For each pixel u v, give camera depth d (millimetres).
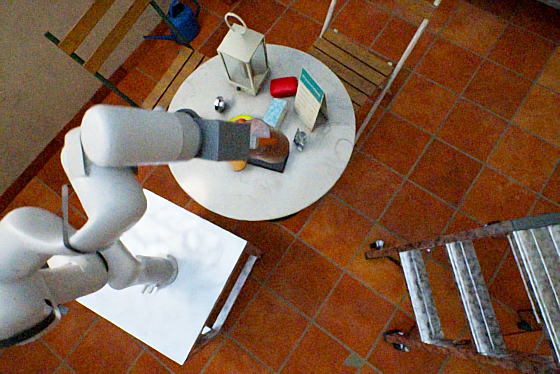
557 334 805
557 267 844
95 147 359
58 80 1666
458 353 1073
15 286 459
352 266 1608
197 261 1126
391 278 1580
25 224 427
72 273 697
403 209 1664
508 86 1798
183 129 426
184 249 1140
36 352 1611
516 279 1537
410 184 1694
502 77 1814
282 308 1581
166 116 414
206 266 1119
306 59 1092
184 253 1136
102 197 382
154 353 1570
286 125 1034
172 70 1421
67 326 1634
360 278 1590
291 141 1018
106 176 392
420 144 1748
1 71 1425
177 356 1050
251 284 1621
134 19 1243
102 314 1102
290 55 1101
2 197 1771
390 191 1693
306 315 1565
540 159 1679
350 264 1612
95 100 1918
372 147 1763
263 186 986
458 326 1504
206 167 1016
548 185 1641
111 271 820
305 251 1644
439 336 1238
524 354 925
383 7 1995
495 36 1885
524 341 1467
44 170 1874
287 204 966
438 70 1855
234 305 1601
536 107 1754
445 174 1695
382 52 1913
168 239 1154
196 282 1107
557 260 849
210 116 1062
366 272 1596
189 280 1111
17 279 463
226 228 1706
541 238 866
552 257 852
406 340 1320
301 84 913
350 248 1632
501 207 1630
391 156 1742
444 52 1883
